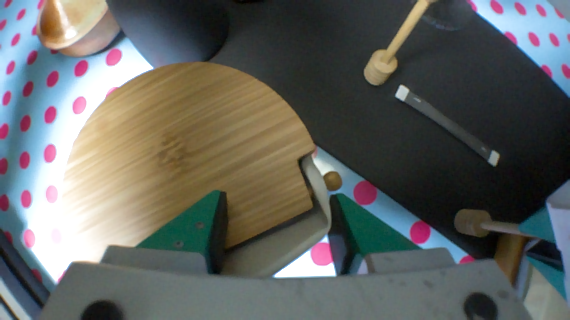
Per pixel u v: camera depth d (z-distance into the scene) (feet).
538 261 0.349
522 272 0.491
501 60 0.706
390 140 0.683
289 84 0.711
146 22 0.521
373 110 0.695
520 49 0.710
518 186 0.653
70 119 0.731
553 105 0.681
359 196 0.676
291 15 0.739
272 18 0.740
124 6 0.477
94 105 0.734
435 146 0.677
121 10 0.486
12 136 0.734
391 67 0.619
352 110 0.696
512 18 0.737
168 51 0.625
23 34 0.793
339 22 0.732
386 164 0.675
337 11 0.738
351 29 0.728
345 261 0.257
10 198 0.705
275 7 0.745
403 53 0.715
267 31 0.734
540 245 0.374
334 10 0.738
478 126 0.680
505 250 0.570
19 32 0.797
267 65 0.720
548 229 0.307
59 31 0.603
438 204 0.657
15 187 0.709
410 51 0.715
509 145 0.670
